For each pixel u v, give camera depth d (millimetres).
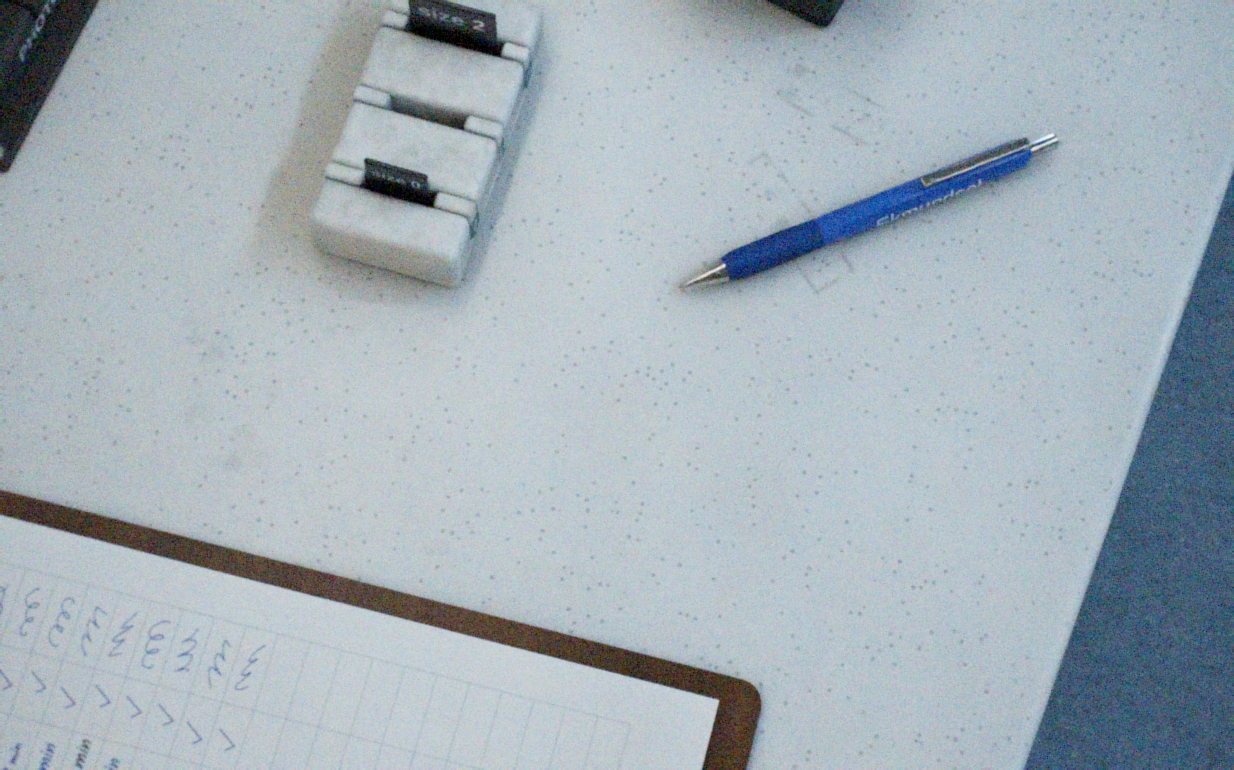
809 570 888
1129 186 940
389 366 913
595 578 887
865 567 889
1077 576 889
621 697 868
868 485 899
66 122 945
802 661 877
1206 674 1807
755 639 880
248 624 875
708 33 960
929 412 909
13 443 902
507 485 898
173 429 904
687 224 933
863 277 926
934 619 883
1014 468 902
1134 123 949
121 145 942
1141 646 1814
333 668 870
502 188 937
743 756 863
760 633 881
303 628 875
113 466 899
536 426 906
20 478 897
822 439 905
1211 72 956
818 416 908
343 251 920
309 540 891
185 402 908
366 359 914
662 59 956
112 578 880
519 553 890
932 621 883
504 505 896
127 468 899
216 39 957
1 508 890
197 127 945
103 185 936
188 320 918
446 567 888
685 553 890
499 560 889
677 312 921
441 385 911
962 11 964
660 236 931
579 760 860
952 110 950
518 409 908
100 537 887
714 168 941
